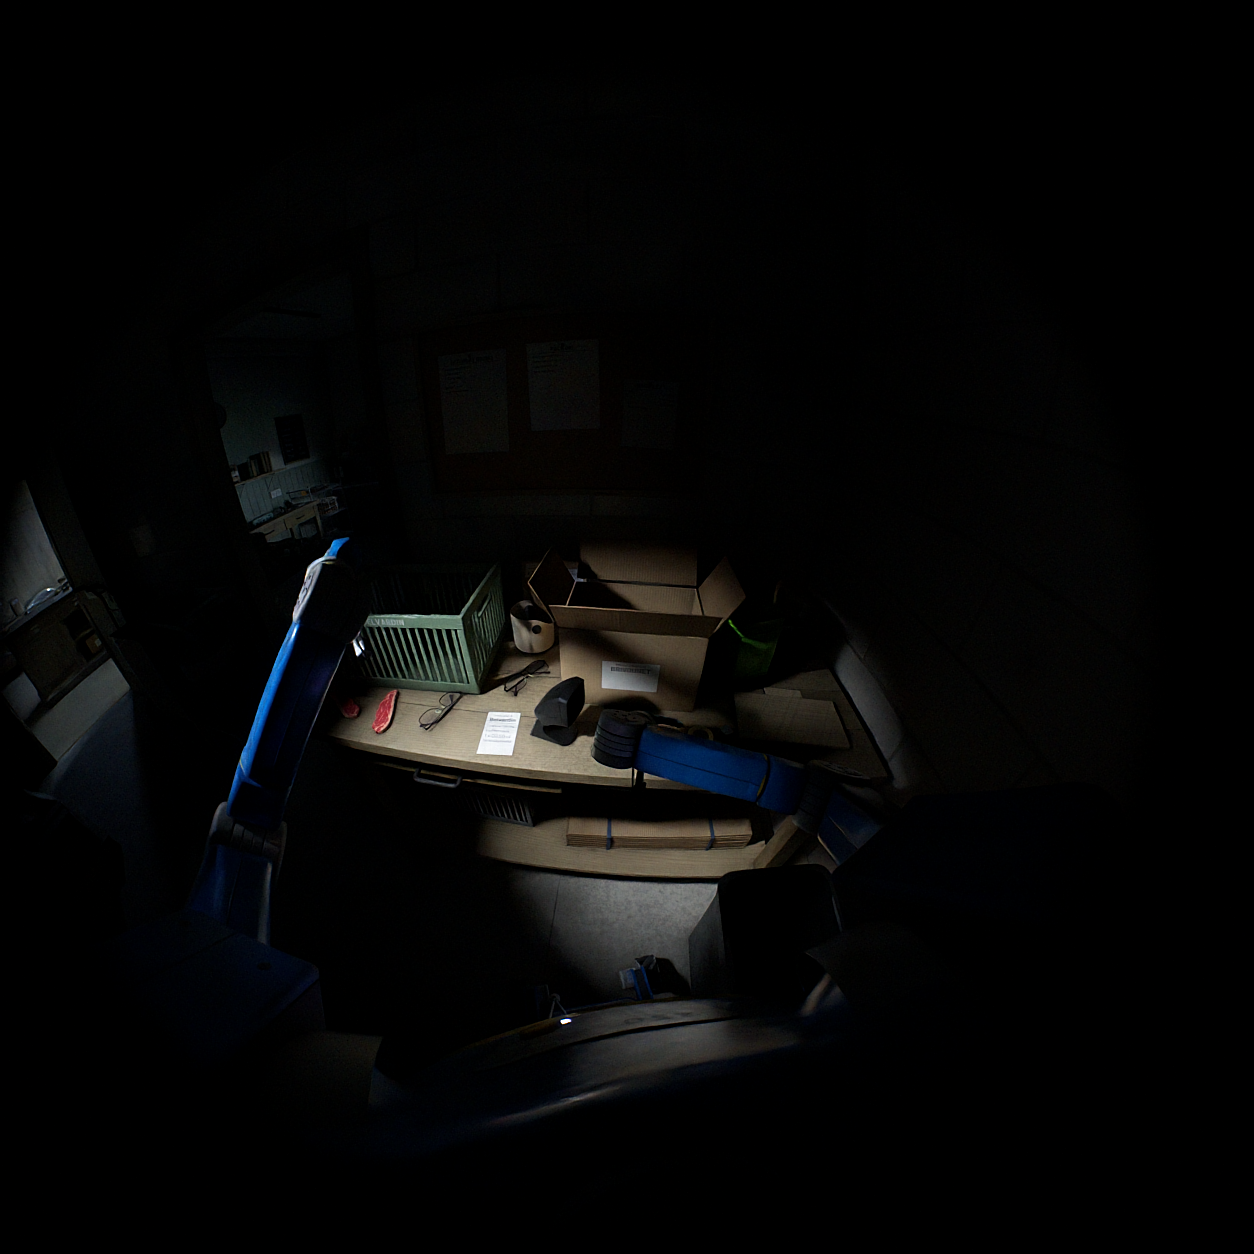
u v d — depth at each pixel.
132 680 1.867
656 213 0.593
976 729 0.430
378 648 1.014
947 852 0.122
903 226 0.375
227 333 2.157
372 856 1.260
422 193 0.569
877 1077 0.051
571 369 0.860
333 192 0.531
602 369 0.853
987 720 0.408
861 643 0.819
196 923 0.109
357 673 0.863
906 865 0.135
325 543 2.105
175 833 1.128
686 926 1.070
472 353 0.849
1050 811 0.089
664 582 0.880
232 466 2.708
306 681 0.325
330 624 0.329
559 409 0.927
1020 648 0.351
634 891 1.194
